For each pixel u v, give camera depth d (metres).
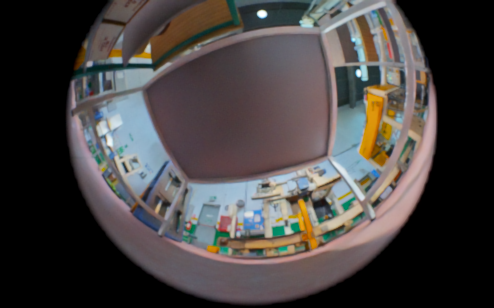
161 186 0.947
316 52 0.629
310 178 1.537
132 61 2.778
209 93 0.755
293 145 0.901
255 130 0.853
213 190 4.183
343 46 0.882
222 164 0.985
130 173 1.055
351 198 1.854
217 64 0.683
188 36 0.550
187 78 0.711
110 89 0.599
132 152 2.688
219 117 0.819
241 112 0.804
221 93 0.756
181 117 0.822
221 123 0.836
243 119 0.822
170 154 0.945
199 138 0.888
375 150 1.592
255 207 3.062
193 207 3.168
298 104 0.776
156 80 0.677
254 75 0.712
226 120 0.827
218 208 3.303
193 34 0.548
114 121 0.913
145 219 0.375
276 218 2.449
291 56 0.656
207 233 2.146
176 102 0.776
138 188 1.430
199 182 1.052
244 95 0.761
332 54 1.142
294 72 0.696
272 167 0.990
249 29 6.126
